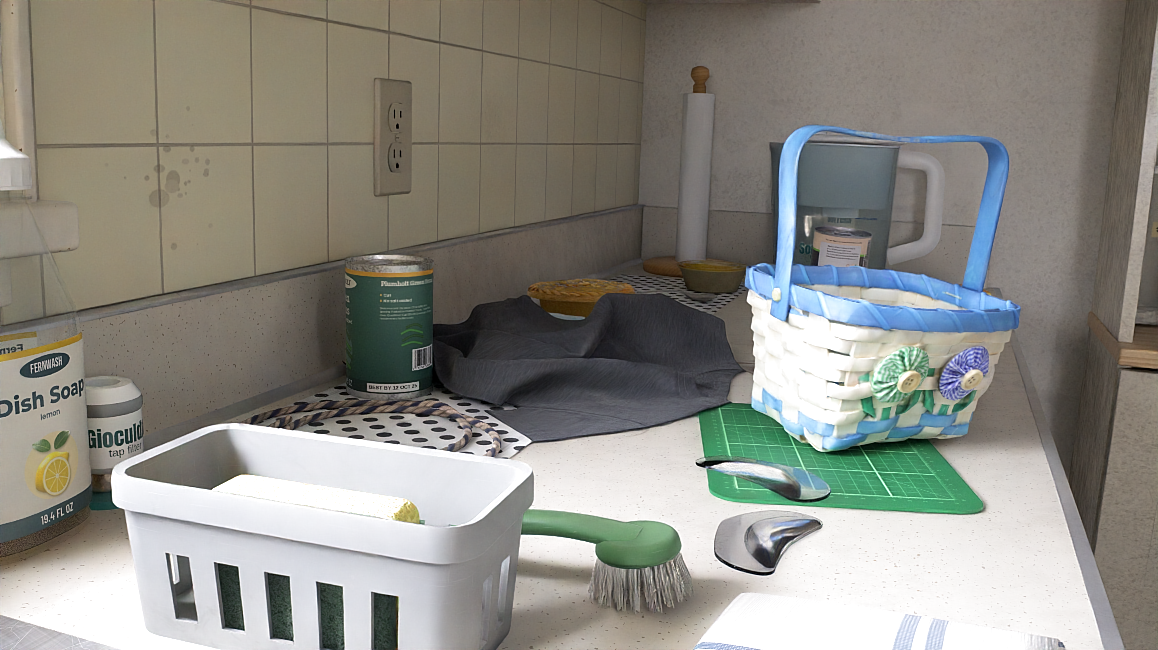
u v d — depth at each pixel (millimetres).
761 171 1778
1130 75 1448
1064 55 1581
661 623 482
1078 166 1601
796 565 553
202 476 500
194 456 494
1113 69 1560
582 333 941
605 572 491
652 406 860
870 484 679
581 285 1264
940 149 1670
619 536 495
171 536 435
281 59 840
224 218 793
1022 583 536
